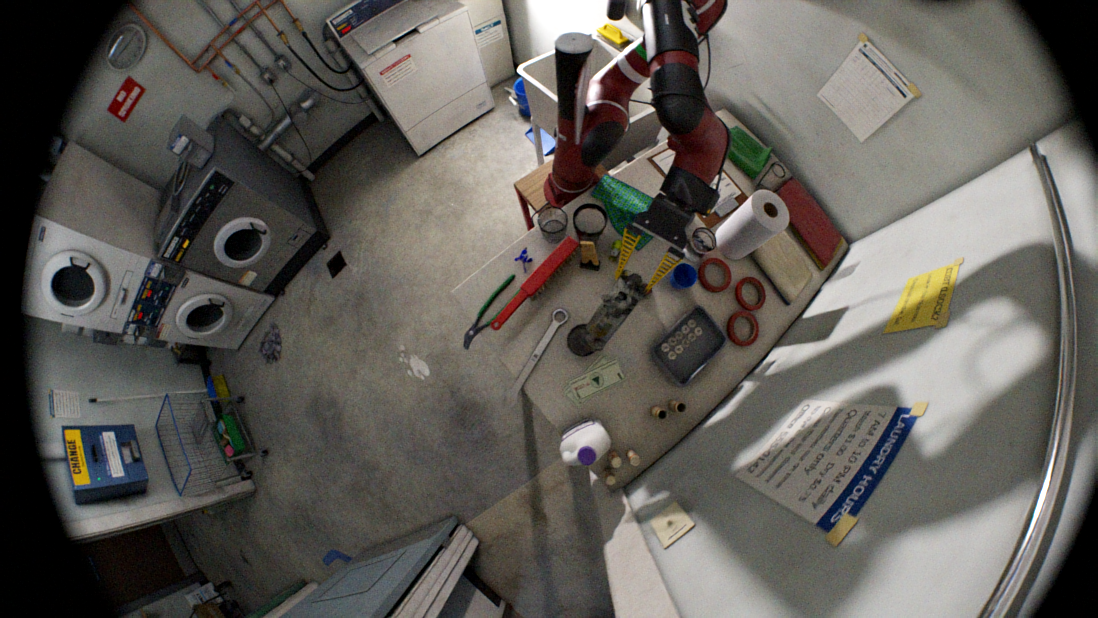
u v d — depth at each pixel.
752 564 0.292
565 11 1.208
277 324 1.771
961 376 0.207
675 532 0.469
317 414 1.674
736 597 0.260
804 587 0.204
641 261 0.901
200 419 1.201
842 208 0.874
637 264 0.899
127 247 0.515
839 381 0.467
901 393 0.302
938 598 0.070
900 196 0.621
